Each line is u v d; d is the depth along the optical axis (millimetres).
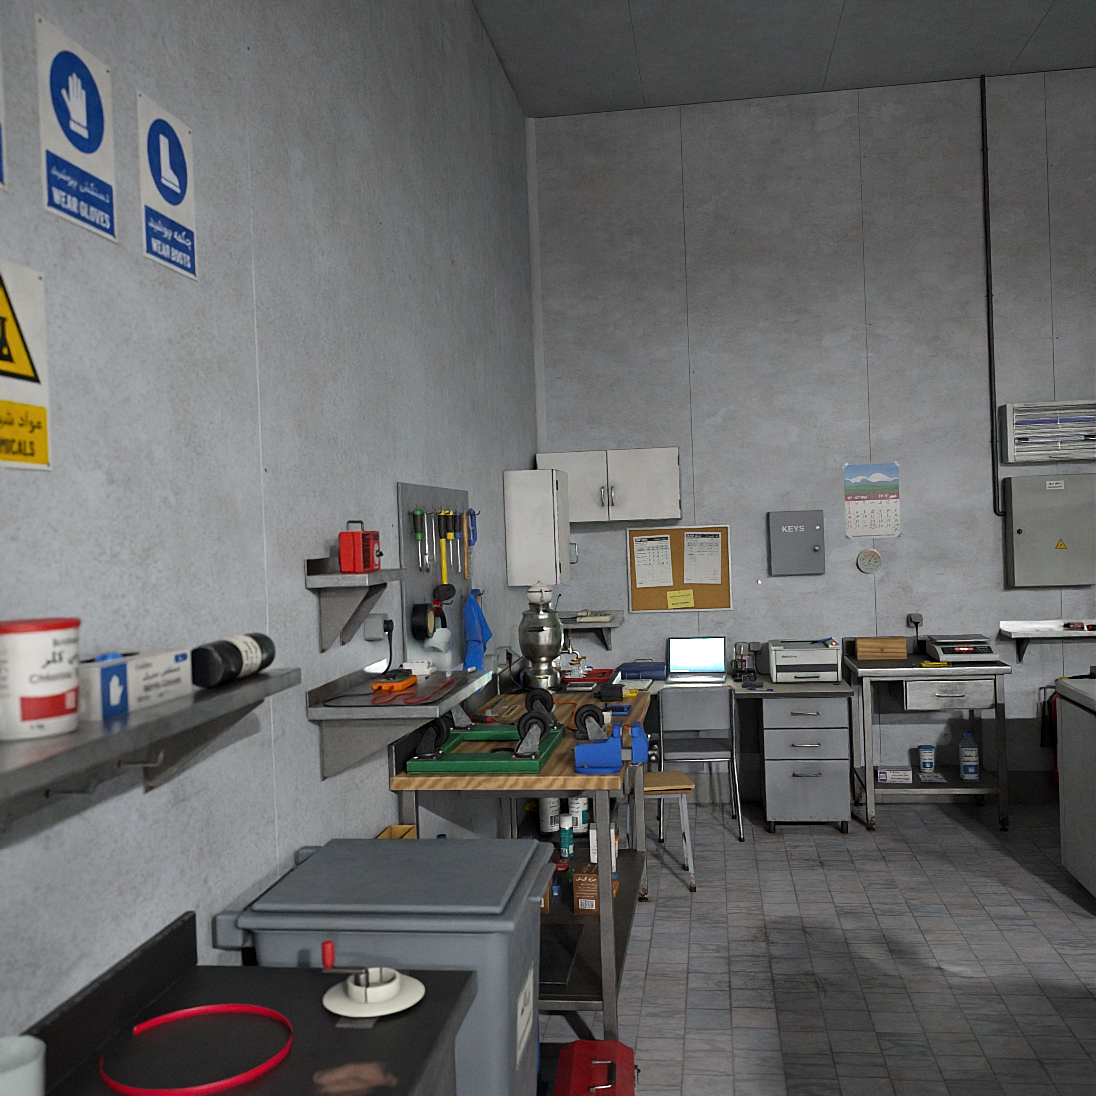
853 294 6275
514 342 5842
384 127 3558
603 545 6503
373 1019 1783
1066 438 6057
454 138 4577
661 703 5673
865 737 5741
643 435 6458
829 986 3861
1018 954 4077
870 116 6245
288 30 2745
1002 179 6150
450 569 4174
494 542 5113
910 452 6246
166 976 1936
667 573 6436
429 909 2054
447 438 4266
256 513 2446
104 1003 1741
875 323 6261
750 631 6390
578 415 6511
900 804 6253
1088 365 6103
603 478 6172
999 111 6146
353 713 2676
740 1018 3639
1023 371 6152
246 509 2394
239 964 2279
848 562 6305
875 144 6244
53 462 1695
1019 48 5793
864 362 6273
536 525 5352
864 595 6295
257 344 2485
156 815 1966
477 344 4891
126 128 1948
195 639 2138
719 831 5846
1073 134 6093
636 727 3282
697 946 4271
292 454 2671
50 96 1717
